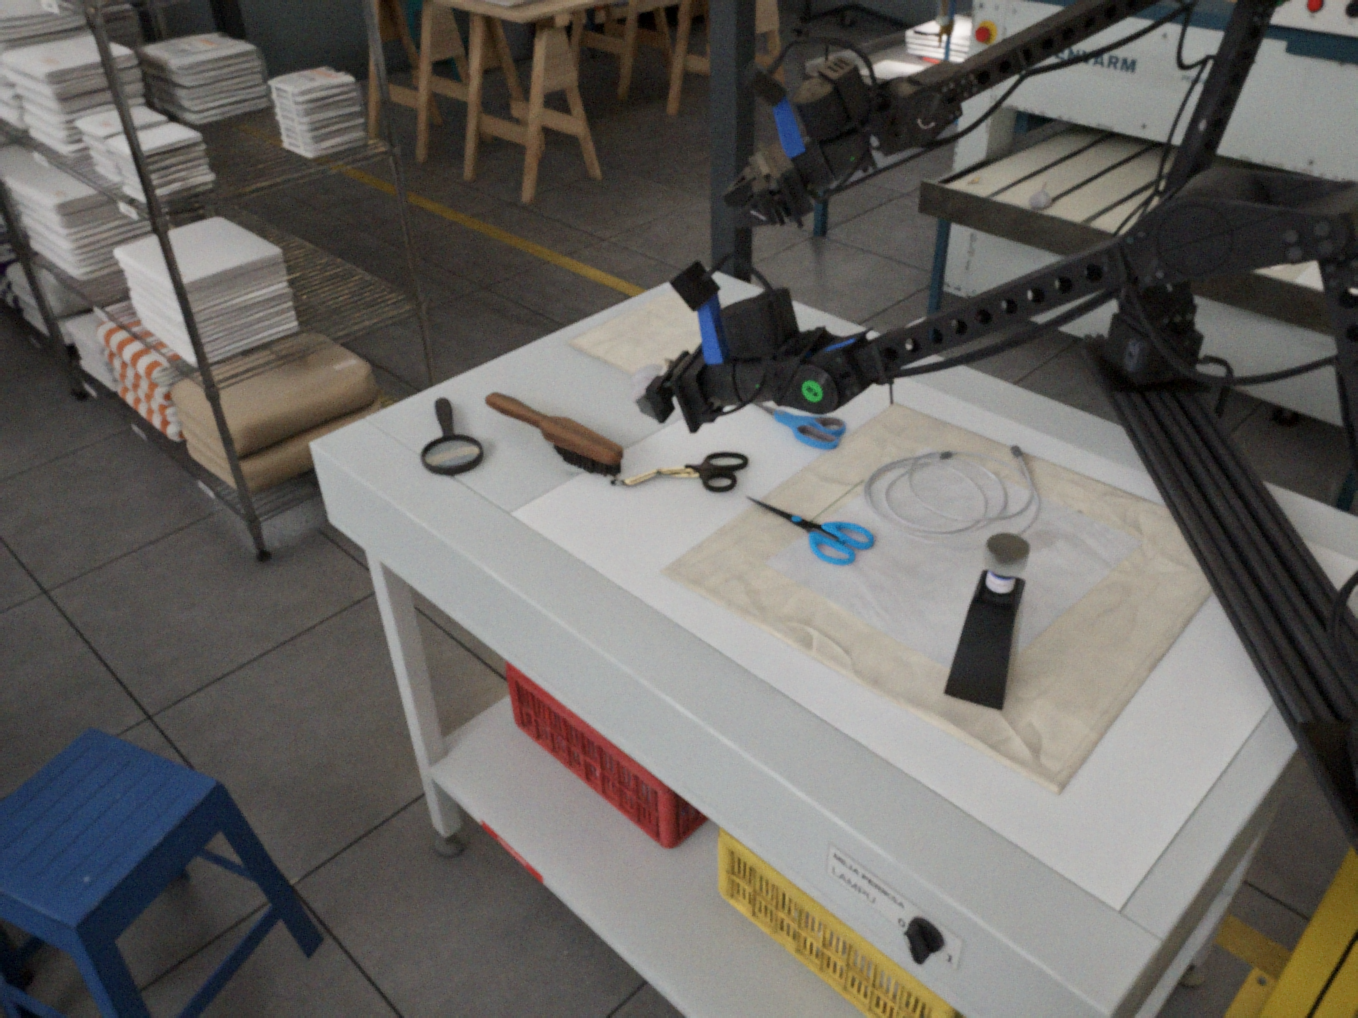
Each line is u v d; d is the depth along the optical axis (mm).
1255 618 1153
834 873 1035
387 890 1985
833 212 4561
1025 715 1090
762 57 5508
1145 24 2912
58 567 2766
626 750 1240
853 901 1035
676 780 1188
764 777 1051
